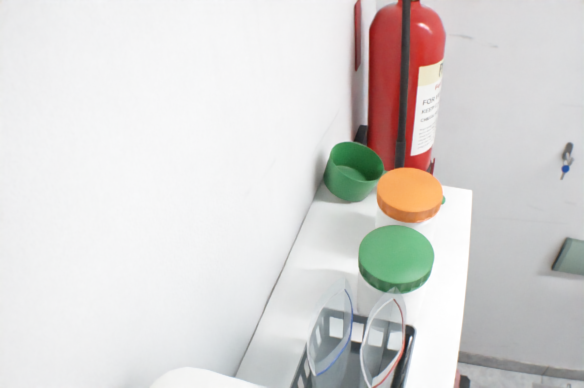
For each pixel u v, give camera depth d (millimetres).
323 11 580
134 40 235
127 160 252
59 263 209
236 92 376
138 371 295
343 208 671
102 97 220
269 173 491
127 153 251
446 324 511
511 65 952
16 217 178
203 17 300
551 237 1251
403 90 761
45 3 167
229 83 360
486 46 944
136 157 260
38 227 192
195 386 245
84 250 227
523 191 1179
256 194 464
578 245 1210
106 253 246
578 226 1185
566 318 1473
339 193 660
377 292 463
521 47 912
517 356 1734
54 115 190
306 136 605
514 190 1188
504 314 1570
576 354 1601
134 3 226
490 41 932
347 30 736
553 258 1303
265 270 534
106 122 228
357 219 652
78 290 226
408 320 497
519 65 944
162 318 319
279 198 539
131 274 274
